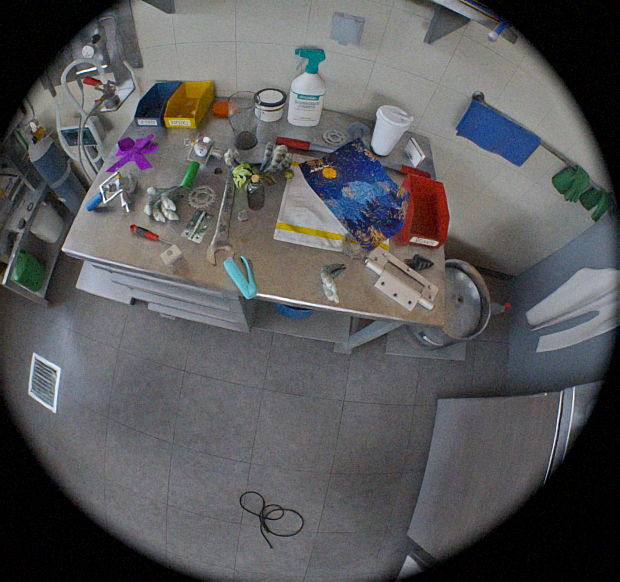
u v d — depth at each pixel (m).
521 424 0.693
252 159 0.733
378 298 0.629
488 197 1.047
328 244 0.662
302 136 0.783
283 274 0.627
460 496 0.822
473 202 1.106
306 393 1.355
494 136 0.675
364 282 0.639
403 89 0.713
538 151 0.722
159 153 0.719
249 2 0.502
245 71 0.739
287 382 1.366
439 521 0.848
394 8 0.465
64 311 1.330
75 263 1.446
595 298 0.841
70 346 1.265
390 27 0.526
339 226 0.682
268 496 1.128
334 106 0.835
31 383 1.115
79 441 1.065
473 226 1.263
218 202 0.675
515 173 0.868
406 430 1.316
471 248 1.448
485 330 1.565
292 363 1.403
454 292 1.270
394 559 0.969
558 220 0.999
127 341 1.337
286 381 1.368
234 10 0.527
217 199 0.678
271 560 0.950
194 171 0.659
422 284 0.649
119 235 0.619
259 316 1.292
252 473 1.171
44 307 1.312
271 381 1.360
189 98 0.815
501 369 1.478
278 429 1.274
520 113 0.623
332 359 1.429
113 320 1.365
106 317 1.364
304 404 1.334
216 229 0.639
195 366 1.343
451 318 1.226
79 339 1.291
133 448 1.126
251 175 0.641
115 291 1.334
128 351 1.319
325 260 0.648
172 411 1.242
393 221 0.705
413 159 0.783
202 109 0.761
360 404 1.356
